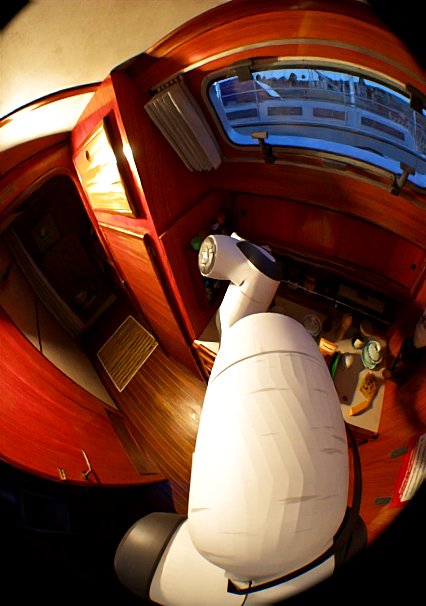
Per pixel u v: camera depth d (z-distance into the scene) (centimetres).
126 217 63.8
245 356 10.7
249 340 11.9
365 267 50.5
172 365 174.8
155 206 52.2
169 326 104.9
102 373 181.3
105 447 71.6
